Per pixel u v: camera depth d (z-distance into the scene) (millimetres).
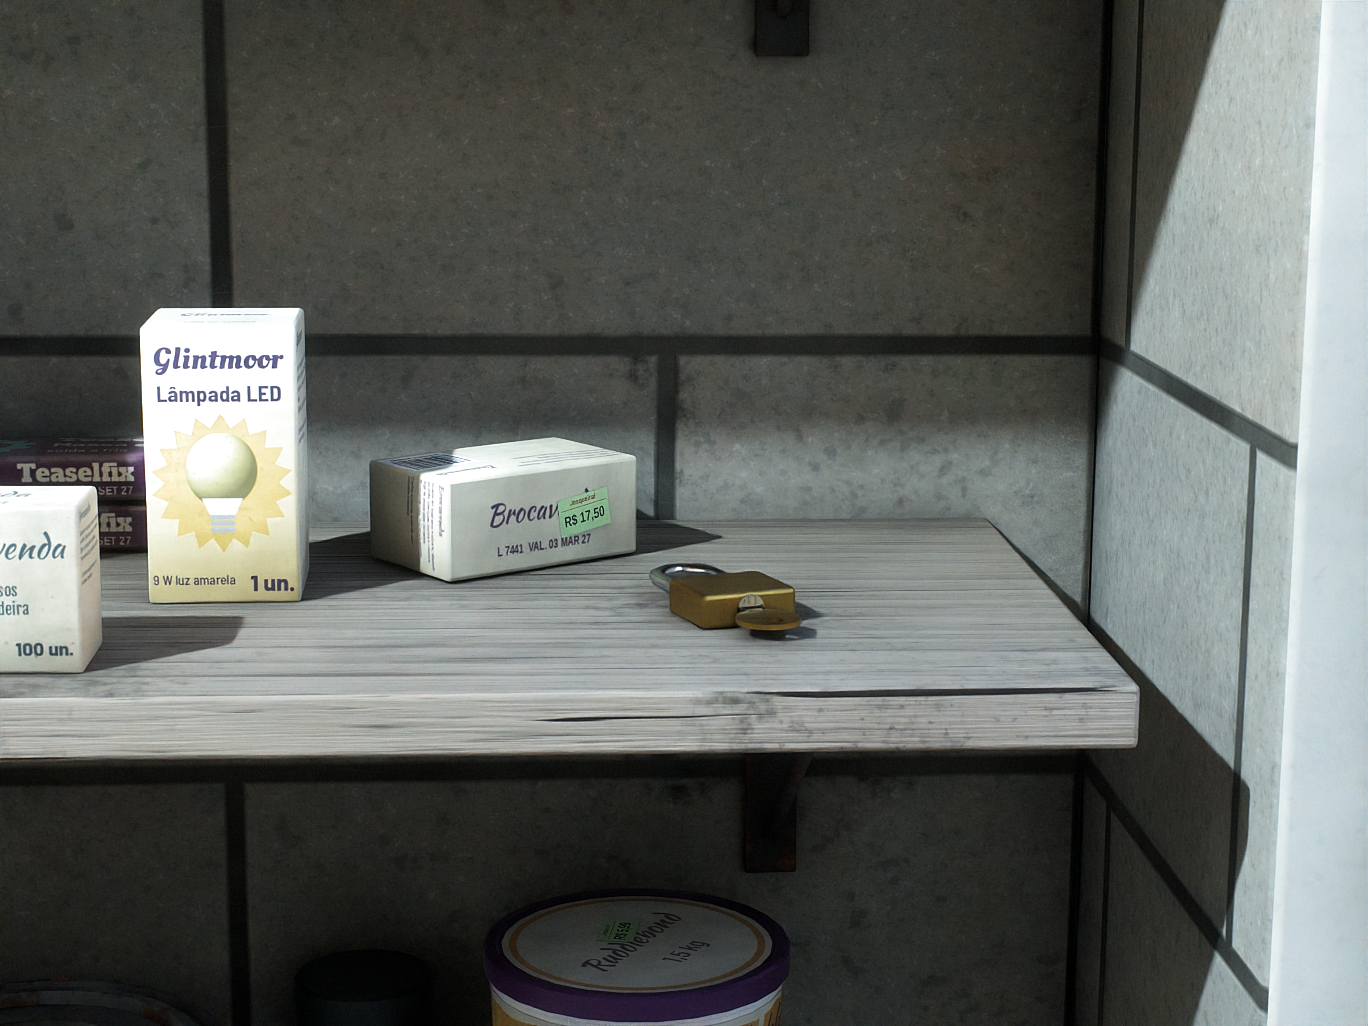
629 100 1161
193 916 1222
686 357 1185
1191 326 1038
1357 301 893
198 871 1218
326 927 1227
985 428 1200
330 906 1225
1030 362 1196
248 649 955
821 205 1176
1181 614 1056
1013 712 914
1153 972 1106
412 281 1170
